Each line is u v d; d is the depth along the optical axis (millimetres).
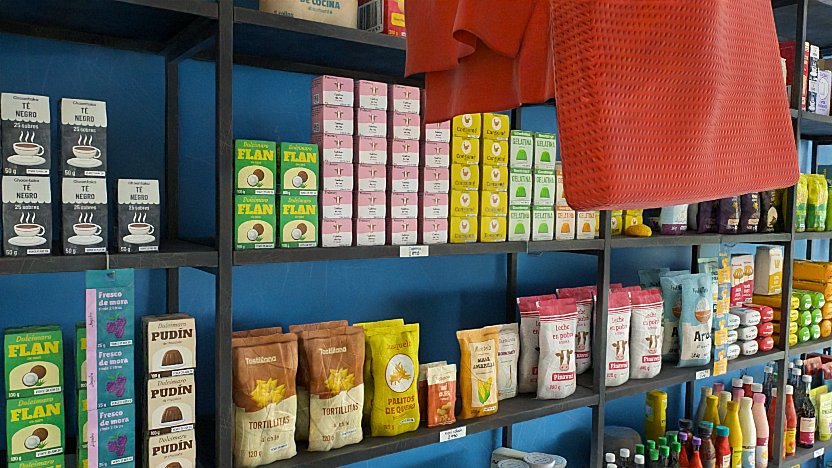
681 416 2782
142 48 1466
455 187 1523
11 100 1017
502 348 1741
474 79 1061
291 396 1331
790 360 3291
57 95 1397
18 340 1043
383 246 1397
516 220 1635
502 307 2162
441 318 2020
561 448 2367
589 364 2064
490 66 1054
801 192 2458
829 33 2934
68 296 1433
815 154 3226
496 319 2150
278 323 1716
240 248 1238
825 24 2789
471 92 1065
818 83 2567
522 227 1648
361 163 1378
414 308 1960
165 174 1507
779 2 2406
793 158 822
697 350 2133
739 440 2307
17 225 1032
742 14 754
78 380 1098
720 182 721
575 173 633
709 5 660
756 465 2416
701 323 2138
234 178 1226
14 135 1022
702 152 692
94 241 1096
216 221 1206
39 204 1047
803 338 2537
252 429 1288
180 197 1555
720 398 2450
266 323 1697
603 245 1800
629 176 625
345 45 1472
